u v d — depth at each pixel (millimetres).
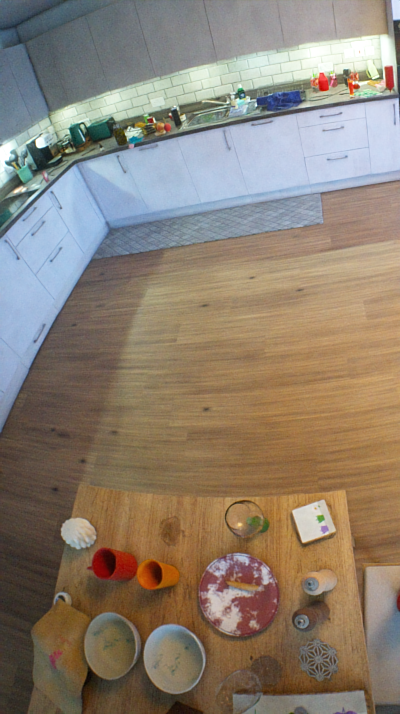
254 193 3223
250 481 1314
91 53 2440
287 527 647
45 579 770
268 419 1585
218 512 677
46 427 1478
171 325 2168
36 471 1231
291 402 1660
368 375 1751
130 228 3268
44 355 1950
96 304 2384
